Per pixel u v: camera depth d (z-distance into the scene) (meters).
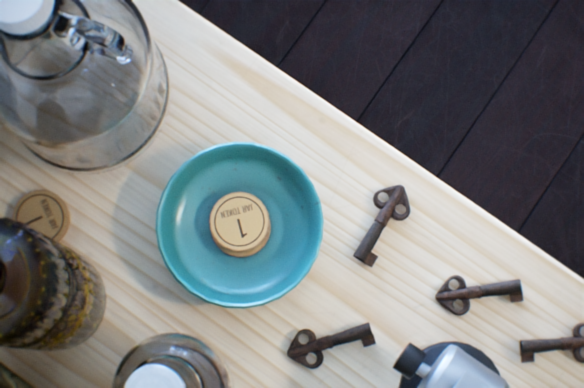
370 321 0.791
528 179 1.618
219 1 1.647
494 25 1.648
